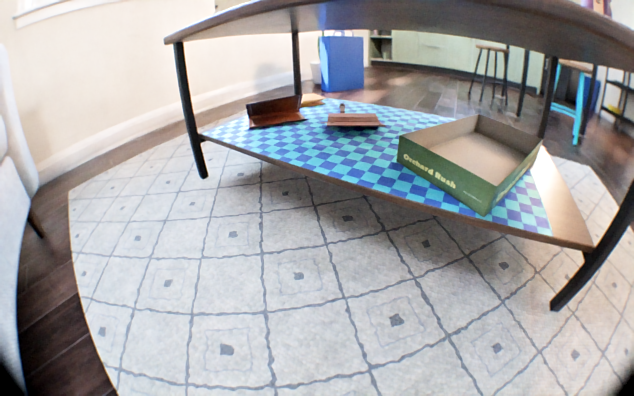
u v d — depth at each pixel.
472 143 0.468
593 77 0.731
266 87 1.884
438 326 0.252
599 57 0.147
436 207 0.295
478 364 0.175
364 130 0.558
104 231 0.407
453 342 0.221
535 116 1.248
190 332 0.246
